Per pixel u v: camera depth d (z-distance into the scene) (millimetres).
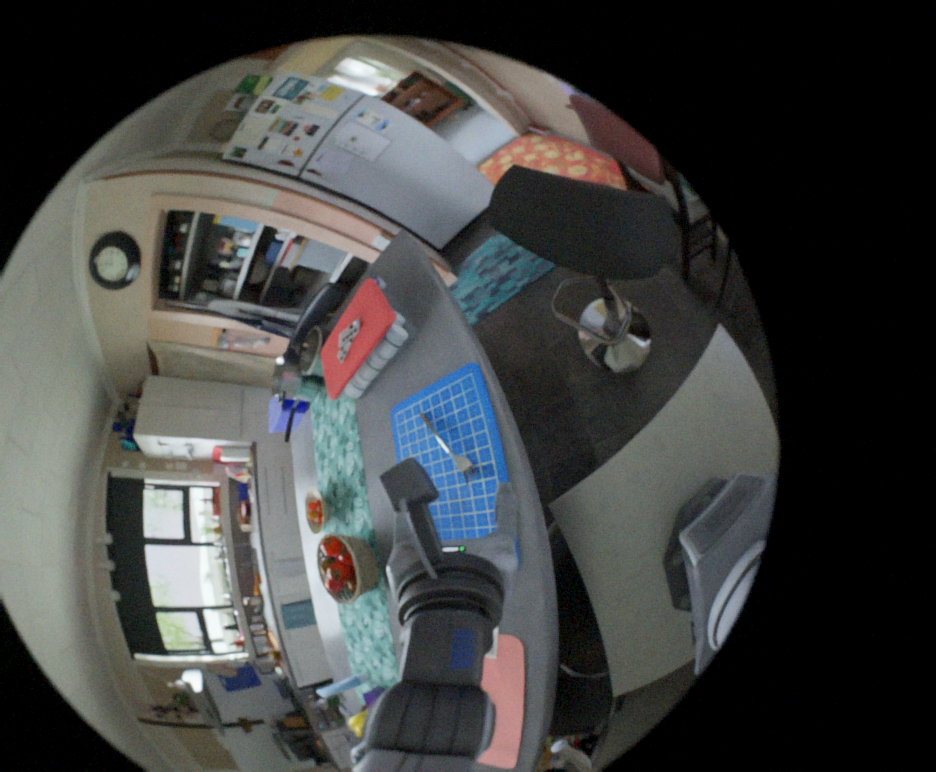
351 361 563
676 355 454
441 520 434
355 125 574
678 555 138
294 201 837
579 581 427
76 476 1027
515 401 1181
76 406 971
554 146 519
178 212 744
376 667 536
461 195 1082
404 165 876
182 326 1357
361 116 510
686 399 176
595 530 314
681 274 286
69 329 642
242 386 2184
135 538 1465
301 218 945
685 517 147
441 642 89
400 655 471
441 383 457
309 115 456
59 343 577
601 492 317
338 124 555
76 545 883
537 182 309
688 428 174
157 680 870
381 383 615
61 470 798
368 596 596
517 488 327
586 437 865
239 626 1712
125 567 1281
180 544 1808
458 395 424
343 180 950
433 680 74
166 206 548
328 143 678
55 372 613
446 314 453
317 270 1802
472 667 74
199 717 769
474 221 1315
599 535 305
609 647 202
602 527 303
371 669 554
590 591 289
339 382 597
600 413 809
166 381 1727
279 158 705
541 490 1031
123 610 1062
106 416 1556
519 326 1147
